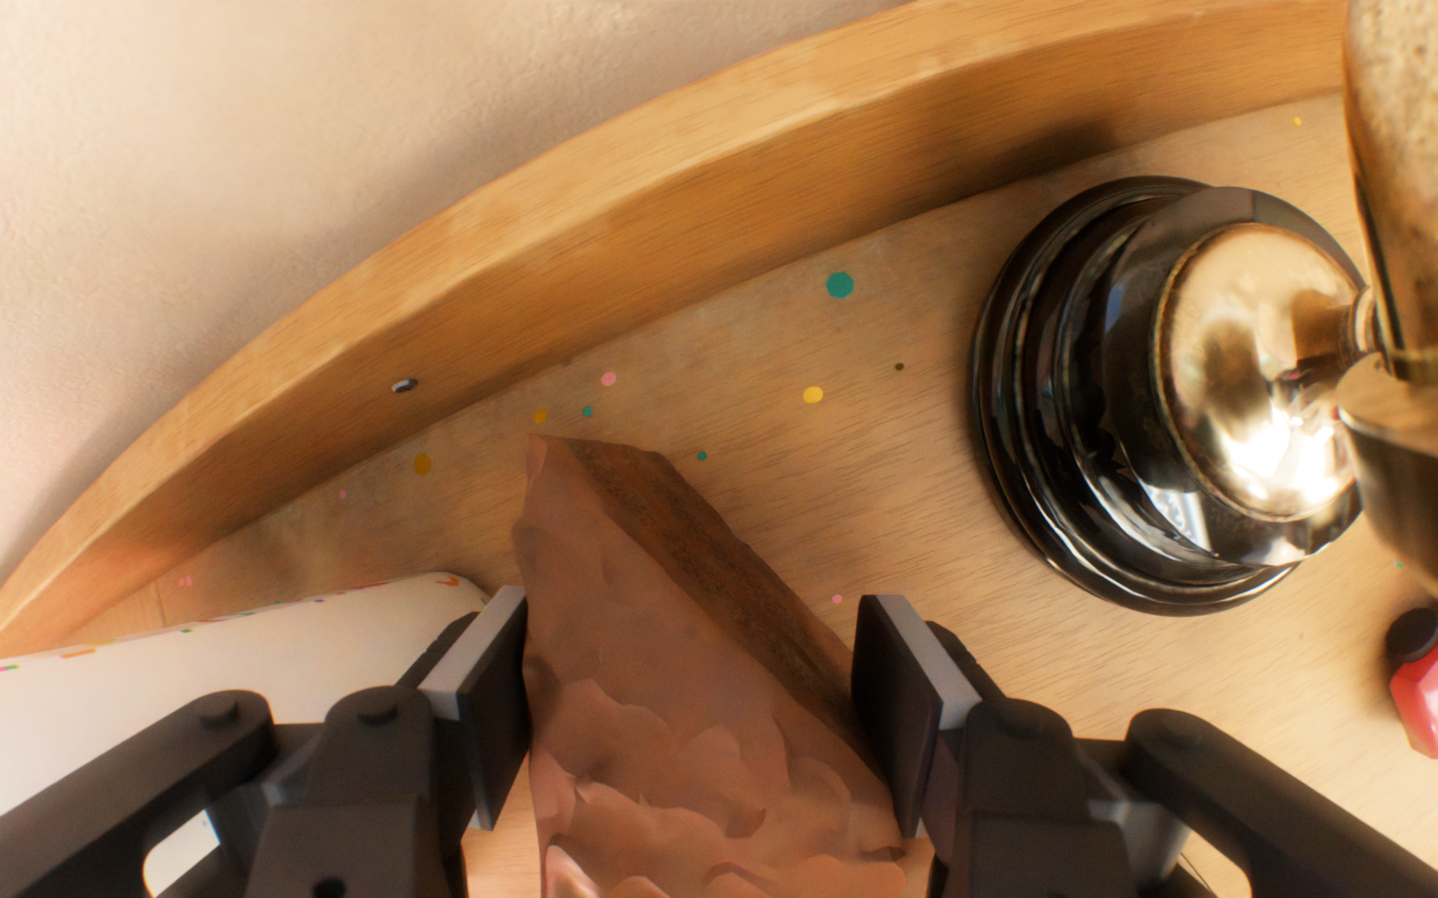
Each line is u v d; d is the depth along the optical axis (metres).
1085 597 0.128
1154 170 0.126
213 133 0.074
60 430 0.121
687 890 0.077
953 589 0.135
